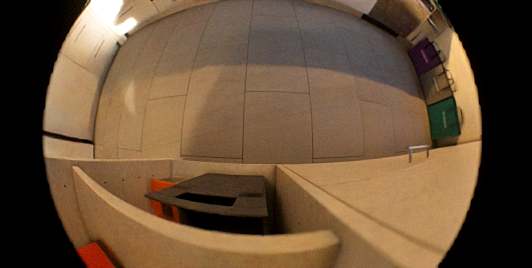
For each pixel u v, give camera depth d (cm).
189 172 45.0
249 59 63.4
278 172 39.0
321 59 63.8
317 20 68.6
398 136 58.7
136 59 65.8
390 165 23.4
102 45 41.4
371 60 65.2
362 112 60.3
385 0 34.3
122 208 6.0
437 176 6.0
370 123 59.6
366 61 64.9
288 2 71.3
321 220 9.0
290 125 59.2
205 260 5.3
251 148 57.9
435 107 49.3
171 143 58.0
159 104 60.6
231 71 62.4
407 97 62.6
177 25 68.8
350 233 5.1
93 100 54.2
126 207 6.4
